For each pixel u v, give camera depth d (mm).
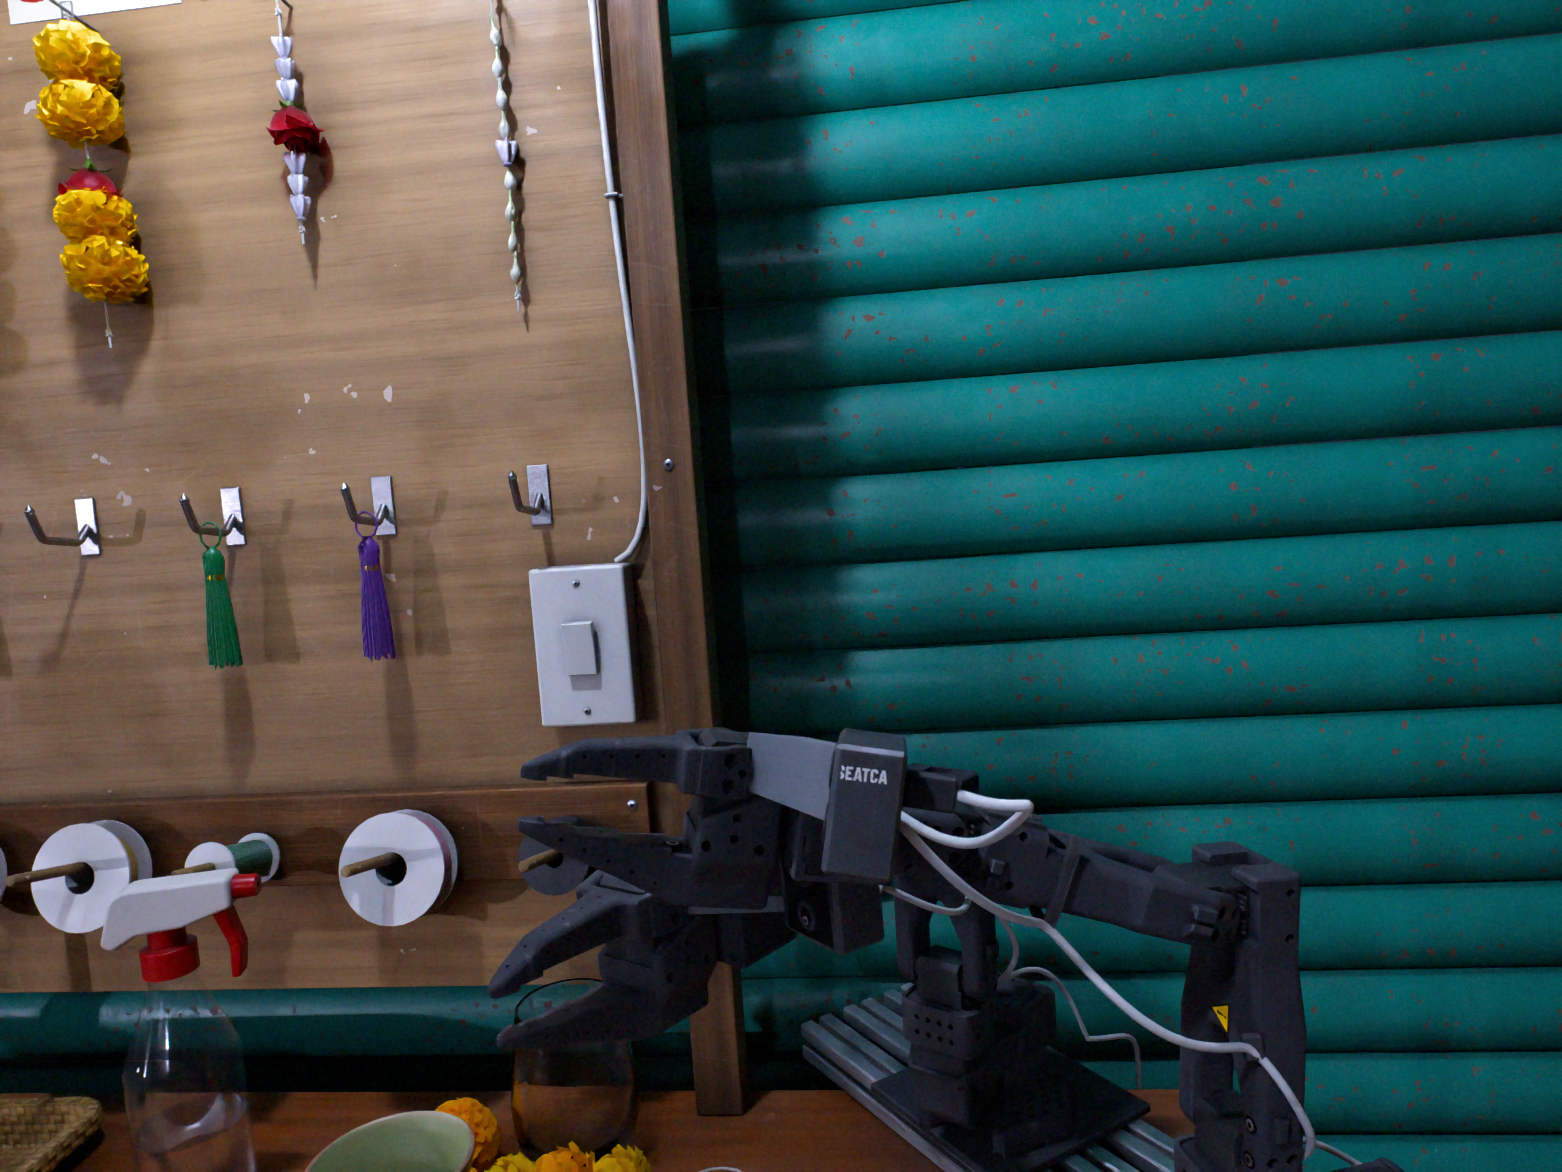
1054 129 839
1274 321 839
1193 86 828
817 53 852
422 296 752
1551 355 821
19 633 814
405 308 754
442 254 747
